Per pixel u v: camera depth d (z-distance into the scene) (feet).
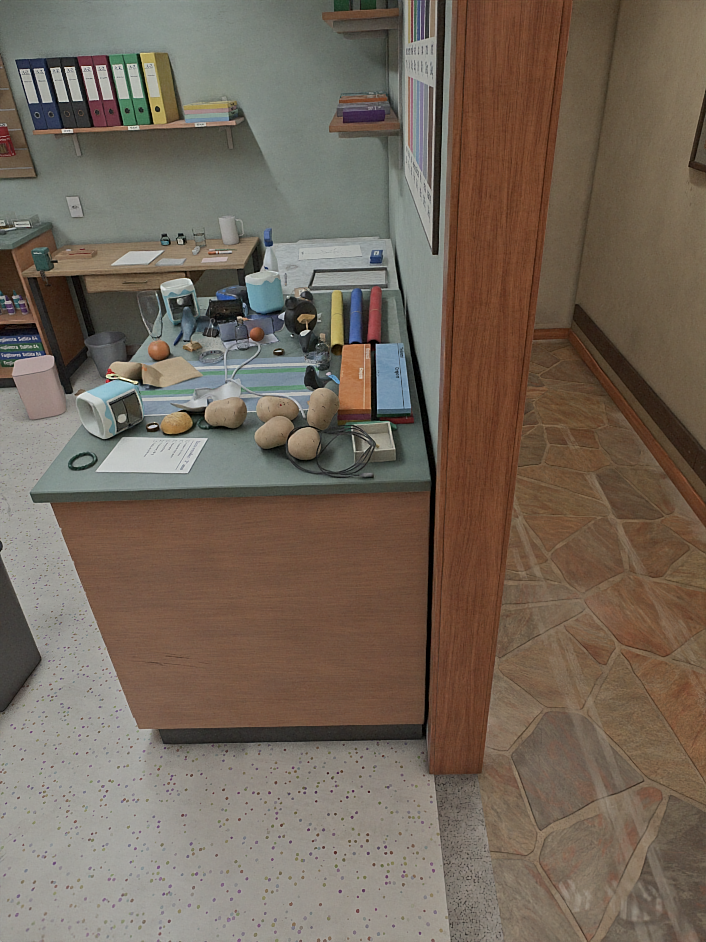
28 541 8.825
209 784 5.733
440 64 3.430
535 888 4.911
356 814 5.448
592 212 12.375
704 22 8.133
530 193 3.004
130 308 13.804
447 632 4.683
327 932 4.725
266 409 4.868
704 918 4.696
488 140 2.881
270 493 4.324
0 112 11.687
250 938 4.714
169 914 4.871
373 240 10.353
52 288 12.798
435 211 3.846
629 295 10.735
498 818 5.369
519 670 6.634
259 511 4.472
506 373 3.520
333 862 5.132
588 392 11.853
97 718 6.368
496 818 5.370
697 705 6.194
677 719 6.076
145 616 5.070
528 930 4.681
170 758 5.965
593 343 12.342
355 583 4.850
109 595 4.944
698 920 4.687
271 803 5.561
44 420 11.871
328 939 4.687
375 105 8.256
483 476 3.906
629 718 6.108
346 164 12.181
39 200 12.594
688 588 7.526
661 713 6.144
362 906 4.858
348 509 4.456
